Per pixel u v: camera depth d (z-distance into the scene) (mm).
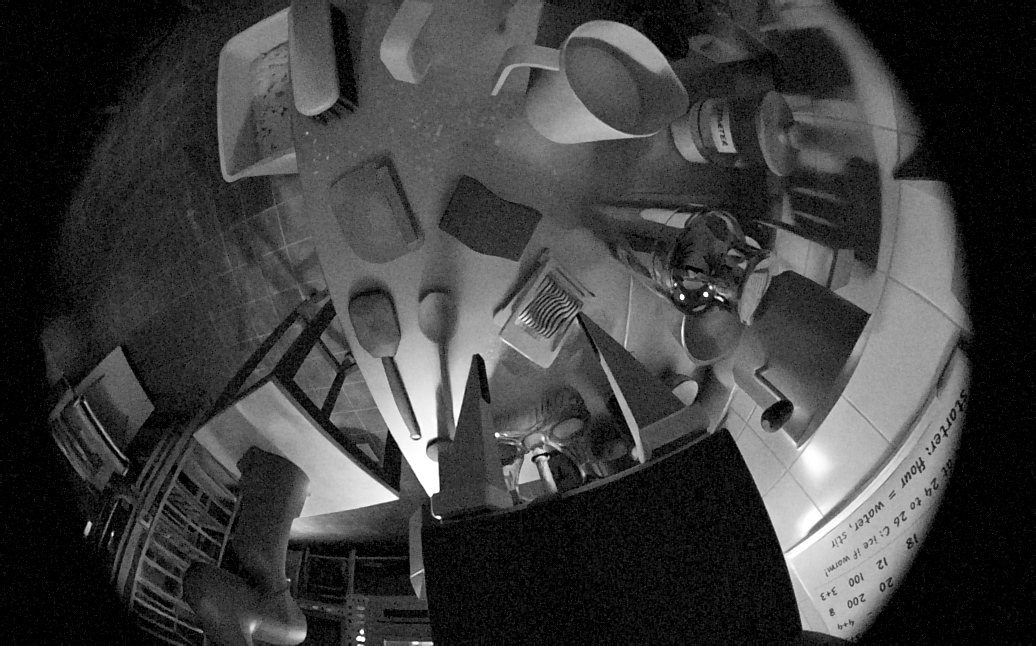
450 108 249
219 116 257
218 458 409
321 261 301
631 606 51
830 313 140
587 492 84
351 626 1521
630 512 73
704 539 56
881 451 114
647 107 201
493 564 76
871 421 146
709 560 51
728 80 243
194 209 752
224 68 199
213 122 583
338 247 299
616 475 95
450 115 253
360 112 228
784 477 319
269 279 1057
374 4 151
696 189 340
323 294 971
